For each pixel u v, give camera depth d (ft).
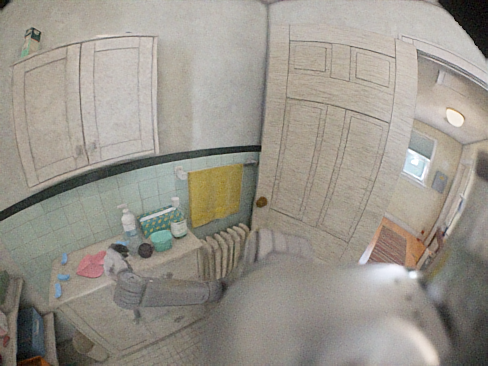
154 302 1.482
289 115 2.505
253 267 0.823
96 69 1.201
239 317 0.403
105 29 1.056
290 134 2.661
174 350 3.785
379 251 7.027
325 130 2.247
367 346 0.272
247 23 2.030
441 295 0.263
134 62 1.424
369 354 0.266
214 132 3.285
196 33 1.838
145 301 1.412
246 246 0.971
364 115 1.735
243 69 2.746
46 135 1.255
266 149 3.077
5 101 0.683
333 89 1.810
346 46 1.238
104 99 1.512
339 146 2.243
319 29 1.279
